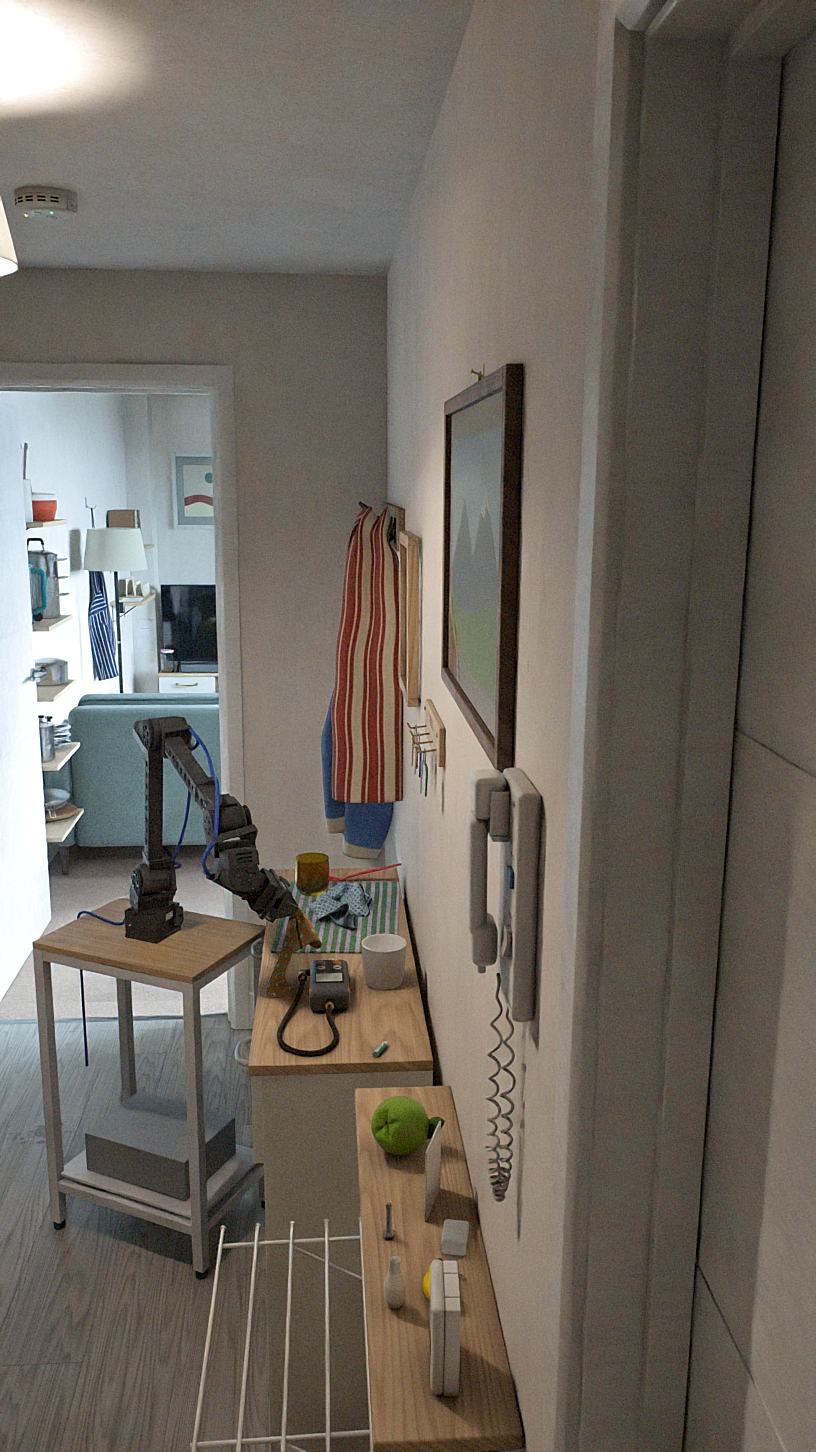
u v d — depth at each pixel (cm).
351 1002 207.5
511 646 112.5
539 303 99.3
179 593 766.2
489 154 127.9
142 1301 249.8
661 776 75.5
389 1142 153.8
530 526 104.5
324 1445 202.8
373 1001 207.9
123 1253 265.2
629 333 69.7
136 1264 261.5
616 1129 81.1
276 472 337.0
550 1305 89.7
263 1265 261.5
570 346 87.1
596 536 73.2
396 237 275.1
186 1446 212.6
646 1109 80.9
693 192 67.7
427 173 201.9
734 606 72.1
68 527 583.0
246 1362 138.7
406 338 255.2
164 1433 215.4
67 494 581.4
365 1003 207.1
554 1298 88.1
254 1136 188.7
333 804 321.0
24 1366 231.4
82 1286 254.3
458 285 157.7
